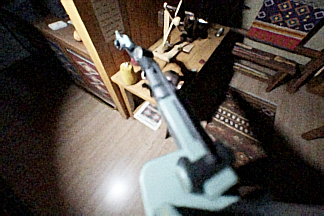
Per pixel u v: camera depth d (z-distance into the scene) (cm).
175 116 42.4
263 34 187.2
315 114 185.7
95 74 123.6
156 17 117.7
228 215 44.2
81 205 116.1
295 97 201.0
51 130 150.7
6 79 186.7
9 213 103.2
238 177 135.5
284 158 149.3
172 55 118.7
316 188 135.0
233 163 37.5
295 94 204.5
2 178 123.2
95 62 94.5
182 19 162.5
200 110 177.7
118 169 132.7
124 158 138.7
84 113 164.8
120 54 101.7
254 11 199.0
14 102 167.7
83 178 126.9
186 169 37.2
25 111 161.8
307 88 210.6
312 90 204.5
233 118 173.3
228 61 216.0
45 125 153.5
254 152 150.2
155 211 39.2
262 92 202.8
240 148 151.7
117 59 101.5
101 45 84.1
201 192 34.8
